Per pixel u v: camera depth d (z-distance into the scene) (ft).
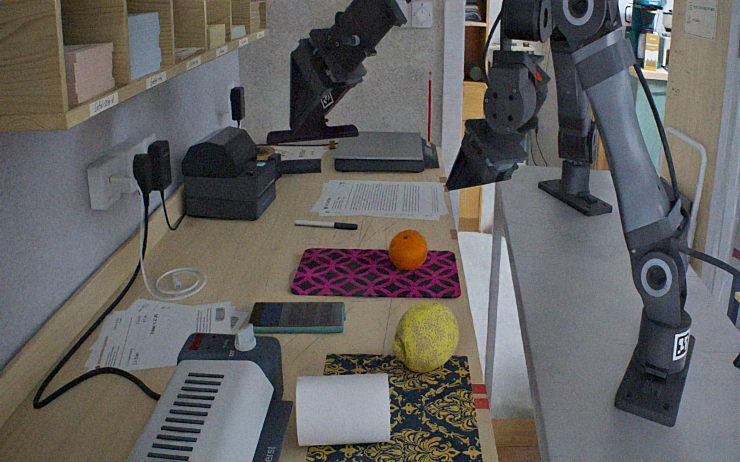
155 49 2.568
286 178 4.941
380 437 2.079
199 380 1.989
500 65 2.543
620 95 2.105
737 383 2.233
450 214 4.280
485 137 2.872
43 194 2.483
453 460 2.077
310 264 3.456
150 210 3.745
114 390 2.327
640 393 2.142
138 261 3.402
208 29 3.307
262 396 2.048
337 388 2.070
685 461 1.856
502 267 11.410
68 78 1.902
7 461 1.887
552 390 2.231
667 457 1.879
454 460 2.077
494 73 2.517
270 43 5.744
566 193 4.124
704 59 7.283
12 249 2.243
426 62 5.818
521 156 2.967
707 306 2.815
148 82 2.454
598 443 1.958
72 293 2.750
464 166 3.049
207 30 3.308
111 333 2.696
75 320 2.652
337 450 2.108
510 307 10.025
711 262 2.019
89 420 2.143
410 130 5.988
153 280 3.232
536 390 2.262
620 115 2.116
